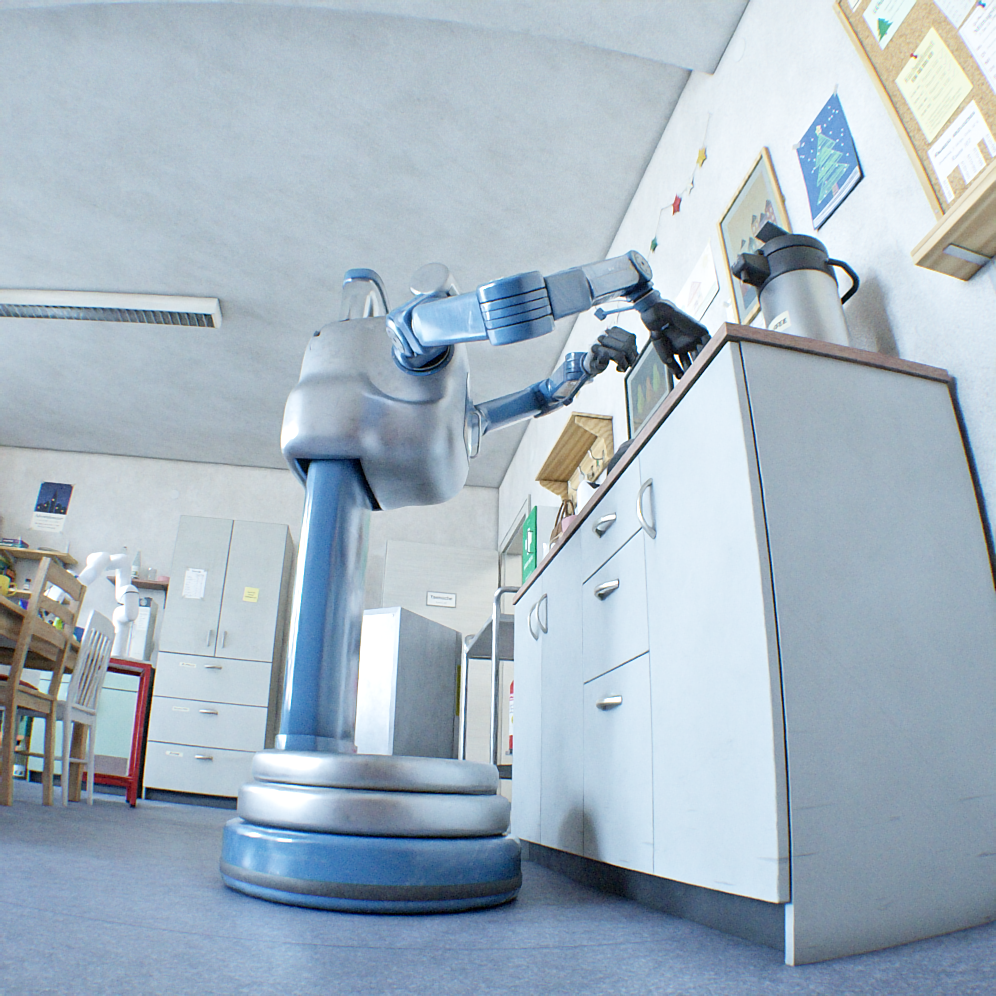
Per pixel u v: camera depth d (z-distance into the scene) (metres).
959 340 1.092
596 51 2.290
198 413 4.824
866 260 1.364
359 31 2.218
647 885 1.238
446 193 2.986
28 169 2.679
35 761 4.094
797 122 1.631
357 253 3.352
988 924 0.750
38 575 2.437
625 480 1.447
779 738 0.814
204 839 2.119
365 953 0.817
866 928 0.738
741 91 1.946
